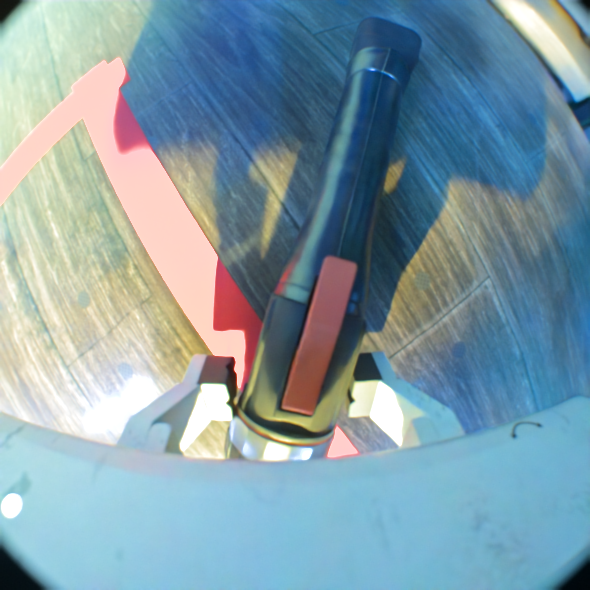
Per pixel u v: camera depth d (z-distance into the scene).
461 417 0.116
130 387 0.106
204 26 0.102
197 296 0.107
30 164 0.099
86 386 0.105
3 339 0.100
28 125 0.097
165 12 0.100
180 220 0.105
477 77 0.111
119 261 0.104
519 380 0.117
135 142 0.103
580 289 0.119
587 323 0.120
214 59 0.104
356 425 0.112
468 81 0.111
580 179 0.117
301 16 0.105
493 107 0.112
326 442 0.079
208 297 0.107
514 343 0.116
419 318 0.112
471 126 0.112
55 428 0.104
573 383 0.121
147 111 0.103
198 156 0.105
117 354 0.105
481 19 0.111
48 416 0.103
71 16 0.094
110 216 0.103
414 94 0.109
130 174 0.103
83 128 0.101
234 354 0.108
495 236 0.114
